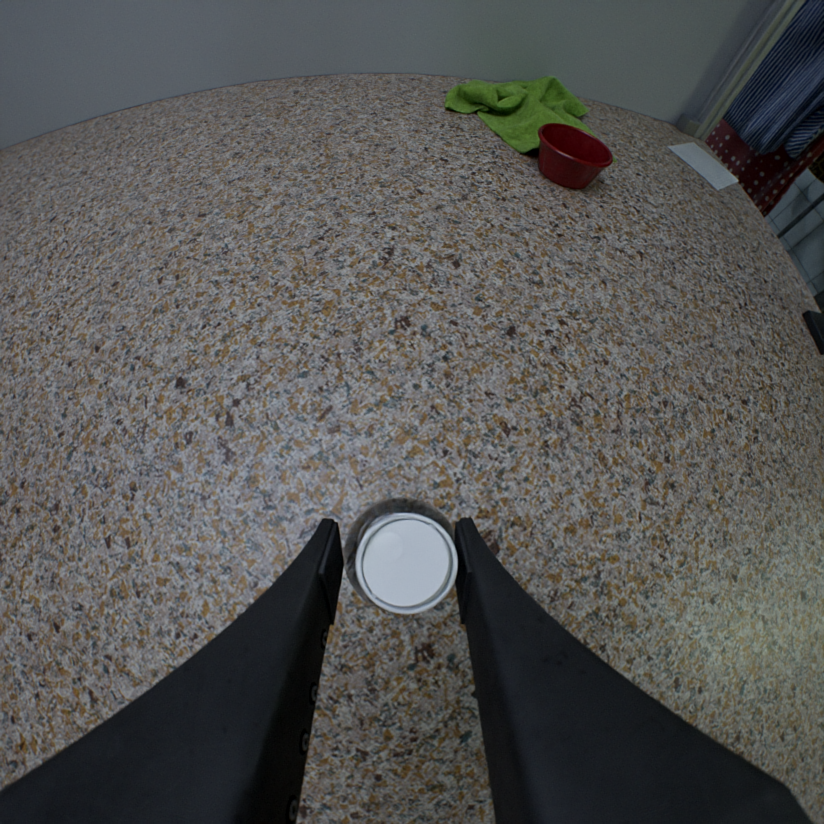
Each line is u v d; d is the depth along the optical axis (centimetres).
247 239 25.8
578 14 29.7
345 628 17.6
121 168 29.5
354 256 25.7
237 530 18.8
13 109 28.5
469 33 33.4
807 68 49.2
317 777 14.5
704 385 24.6
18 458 18.5
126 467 19.3
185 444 20.1
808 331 29.1
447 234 27.1
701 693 16.8
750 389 25.0
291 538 19.0
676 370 24.7
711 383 24.7
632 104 41.3
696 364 25.2
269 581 18.1
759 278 30.8
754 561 20.0
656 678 17.2
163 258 24.9
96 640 15.5
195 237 25.8
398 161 30.4
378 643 17.5
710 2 24.7
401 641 17.6
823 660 17.3
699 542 20.3
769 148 67.5
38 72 25.8
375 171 29.6
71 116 33.0
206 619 17.0
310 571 7.4
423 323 24.0
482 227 27.8
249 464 20.1
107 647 15.5
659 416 23.2
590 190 31.6
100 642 15.5
